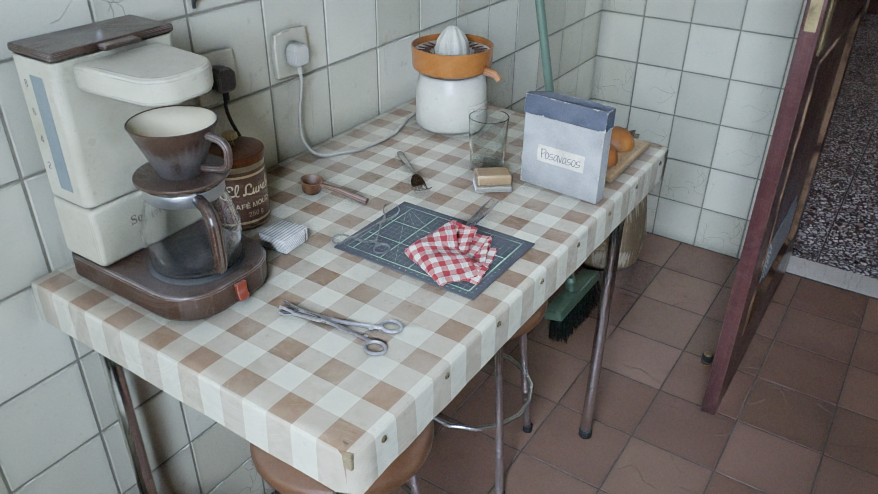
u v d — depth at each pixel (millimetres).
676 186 2536
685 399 1921
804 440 1799
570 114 1172
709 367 2030
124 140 925
